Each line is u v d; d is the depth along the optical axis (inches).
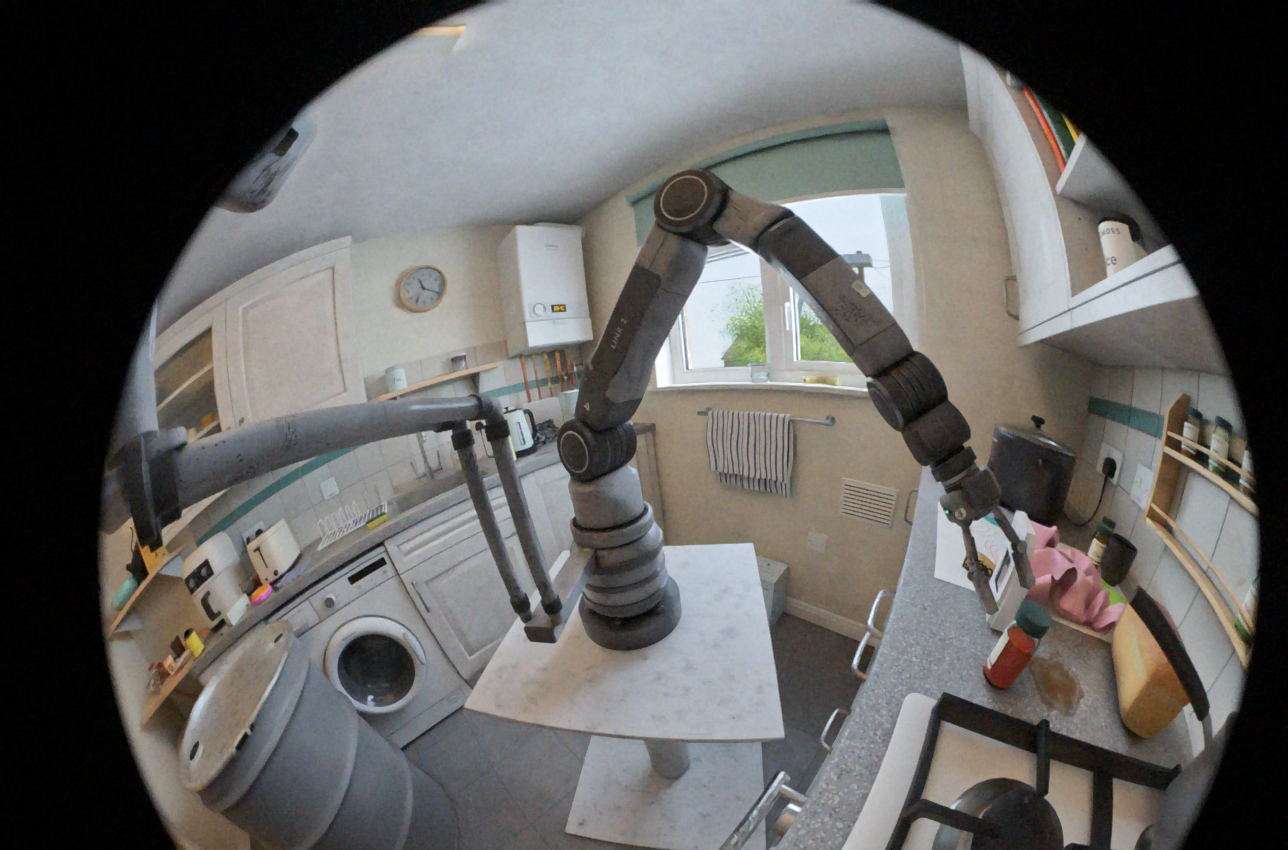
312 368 22.25
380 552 33.68
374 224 19.81
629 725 17.35
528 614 14.26
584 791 36.68
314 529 35.74
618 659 21.90
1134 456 8.01
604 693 19.45
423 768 37.06
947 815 4.41
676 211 8.14
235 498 19.82
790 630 60.69
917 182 15.26
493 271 46.12
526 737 44.64
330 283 18.10
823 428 44.28
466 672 48.01
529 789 36.85
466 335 48.67
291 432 2.66
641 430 63.95
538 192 33.60
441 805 29.67
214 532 16.29
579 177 32.05
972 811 4.95
